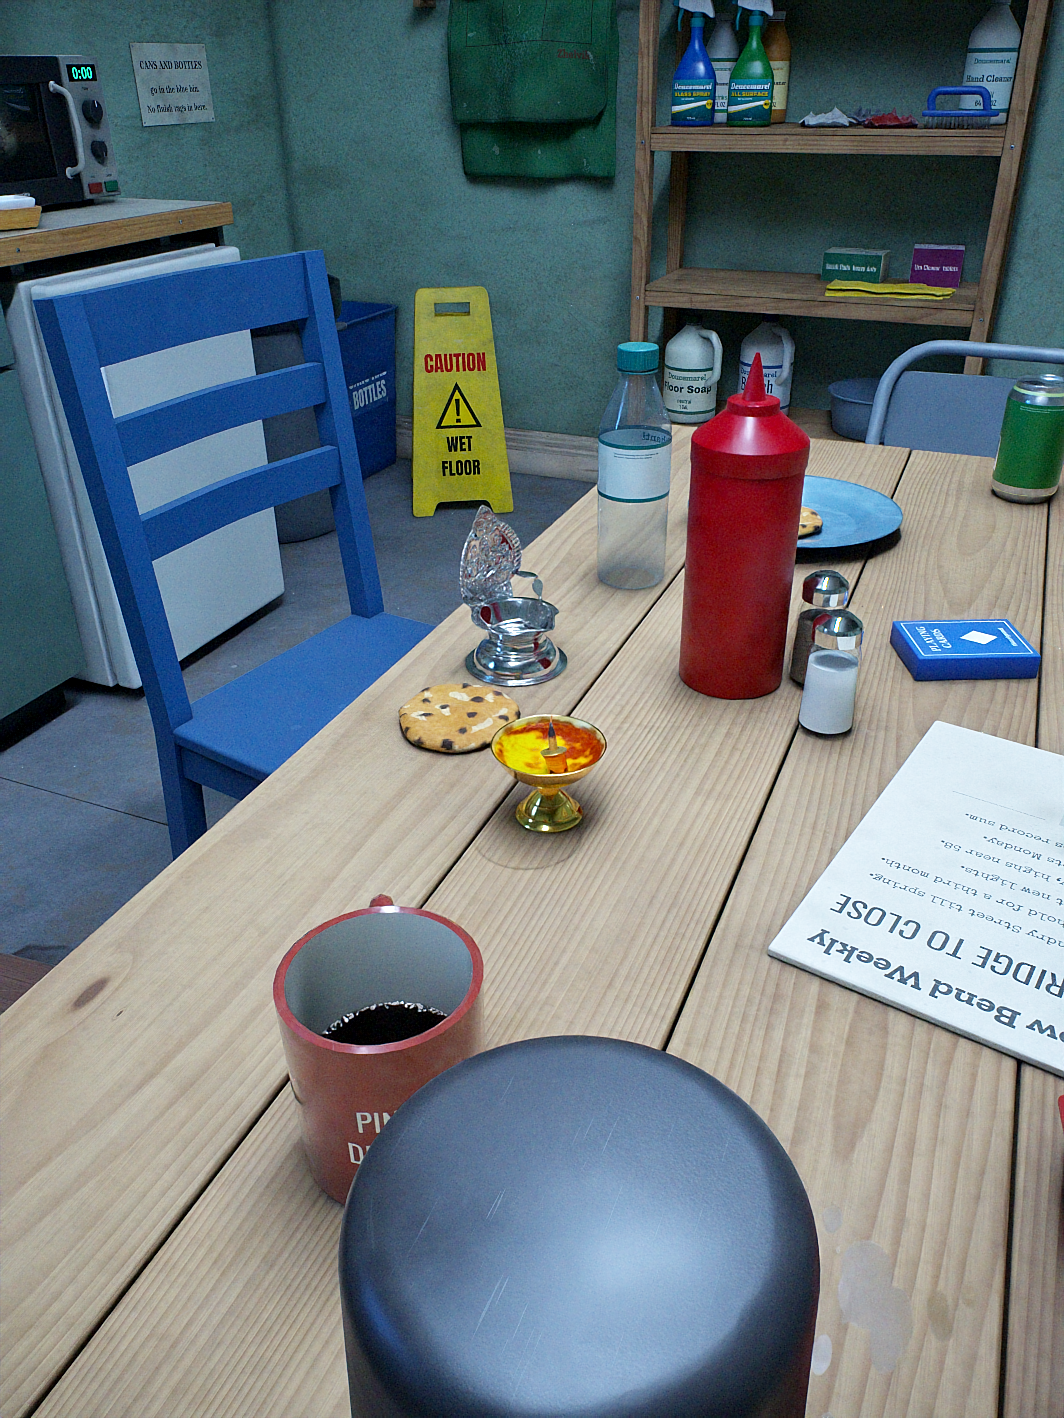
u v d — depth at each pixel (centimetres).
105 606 221.8
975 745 74.7
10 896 179.4
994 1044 52.3
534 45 291.6
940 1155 47.4
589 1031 53.8
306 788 72.2
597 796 71.1
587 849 66.3
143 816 198.3
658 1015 54.7
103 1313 42.0
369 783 72.6
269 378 140.4
